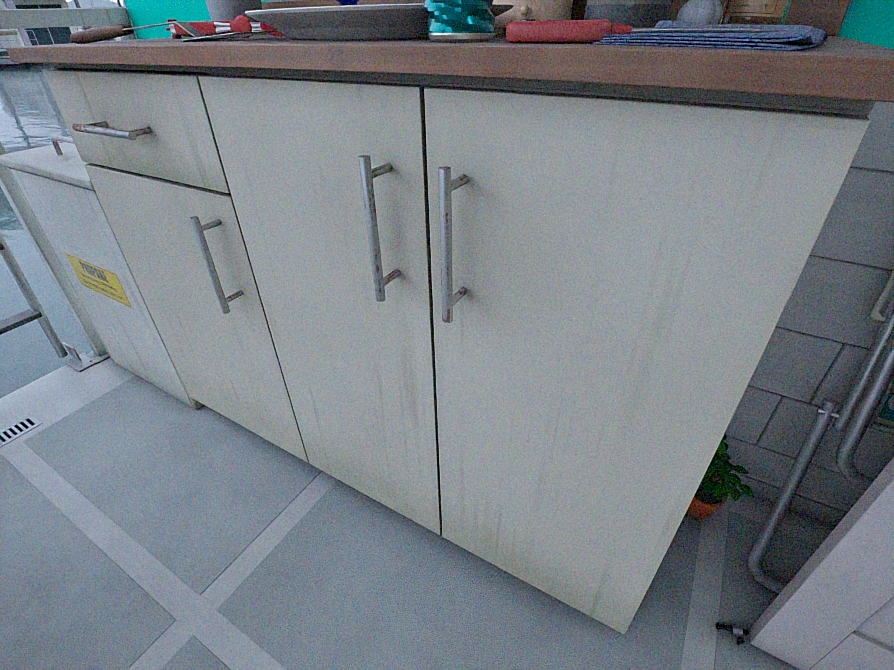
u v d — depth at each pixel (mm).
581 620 806
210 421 1224
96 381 1367
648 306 419
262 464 1103
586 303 450
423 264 534
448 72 370
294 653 768
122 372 1402
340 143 506
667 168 354
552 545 686
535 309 485
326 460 944
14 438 1176
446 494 768
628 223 390
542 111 380
